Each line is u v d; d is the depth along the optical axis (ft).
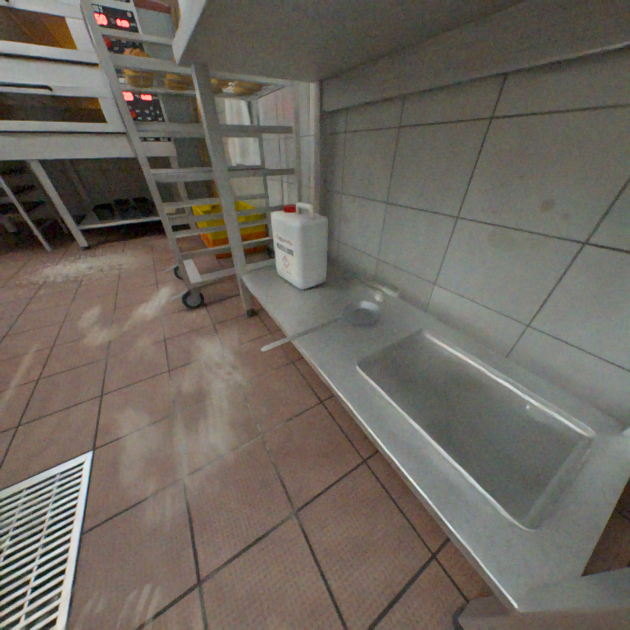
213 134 2.298
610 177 1.277
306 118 3.269
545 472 1.220
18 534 1.624
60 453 2.022
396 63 1.840
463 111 1.736
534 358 1.848
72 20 4.377
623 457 1.282
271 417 2.269
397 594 1.361
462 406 1.536
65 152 5.184
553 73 1.330
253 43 1.649
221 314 3.707
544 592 0.807
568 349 1.655
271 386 2.566
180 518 1.653
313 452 2.001
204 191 9.822
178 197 9.220
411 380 1.713
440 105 1.849
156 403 2.411
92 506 1.716
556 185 1.456
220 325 3.474
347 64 2.088
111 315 3.725
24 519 1.661
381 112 2.291
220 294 4.223
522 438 1.363
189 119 8.486
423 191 2.183
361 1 1.197
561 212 1.474
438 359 1.880
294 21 1.374
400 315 2.397
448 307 2.339
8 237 7.291
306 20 1.366
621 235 1.307
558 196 1.464
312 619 1.290
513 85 1.477
